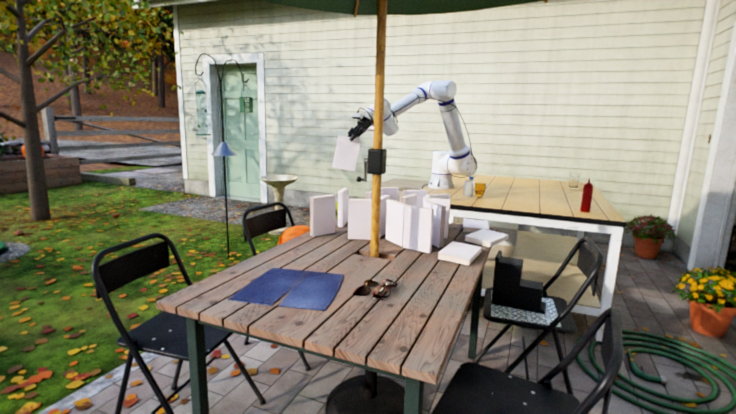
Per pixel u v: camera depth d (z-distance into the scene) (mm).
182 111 6485
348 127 5440
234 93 6251
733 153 3420
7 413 1757
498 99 4664
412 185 4714
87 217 5051
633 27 4066
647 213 4296
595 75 4261
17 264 3453
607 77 4222
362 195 5537
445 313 1192
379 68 1528
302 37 5470
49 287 3021
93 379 1995
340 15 5213
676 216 4193
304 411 1815
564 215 2382
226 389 1946
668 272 3683
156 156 10100
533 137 4595
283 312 1171
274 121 5872
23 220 4834
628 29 4084
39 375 2000
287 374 2072
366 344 1016
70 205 5670
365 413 1719
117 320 1452
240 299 1240
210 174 6491
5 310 2657
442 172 3178
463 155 2978
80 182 7285
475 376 1357
